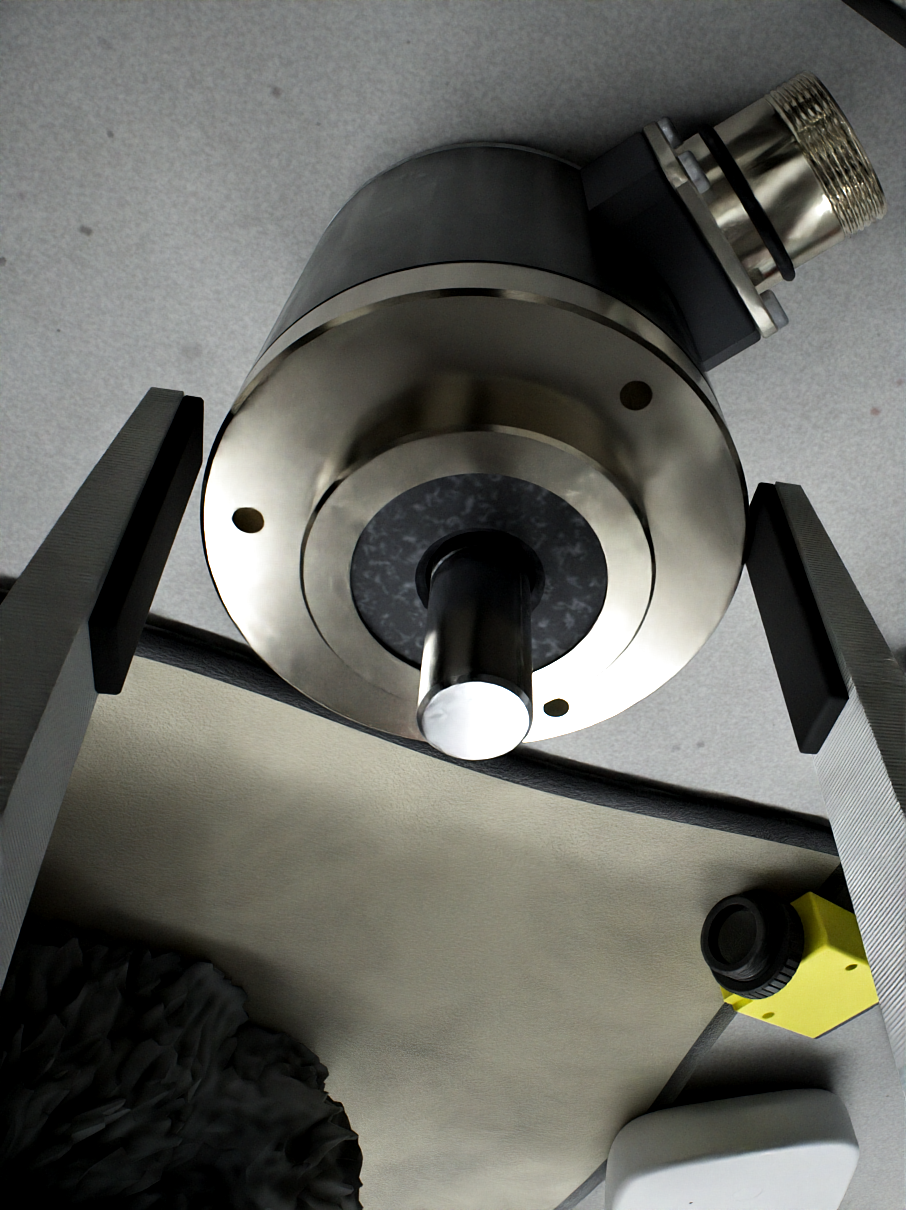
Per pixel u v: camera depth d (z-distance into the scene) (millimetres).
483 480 98
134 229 146
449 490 98
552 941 245
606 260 114
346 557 100
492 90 143
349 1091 270
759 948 222
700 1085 294
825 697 91
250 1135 225
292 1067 244
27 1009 194
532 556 104
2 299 148
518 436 96
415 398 99
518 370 98
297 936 232
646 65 144
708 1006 267
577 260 108
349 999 247
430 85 141
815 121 129
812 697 94
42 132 136
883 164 156
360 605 104
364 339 95
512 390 99
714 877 238
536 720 123
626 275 114
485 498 99
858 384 177
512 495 99
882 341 173
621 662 120
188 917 224
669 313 117
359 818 213
